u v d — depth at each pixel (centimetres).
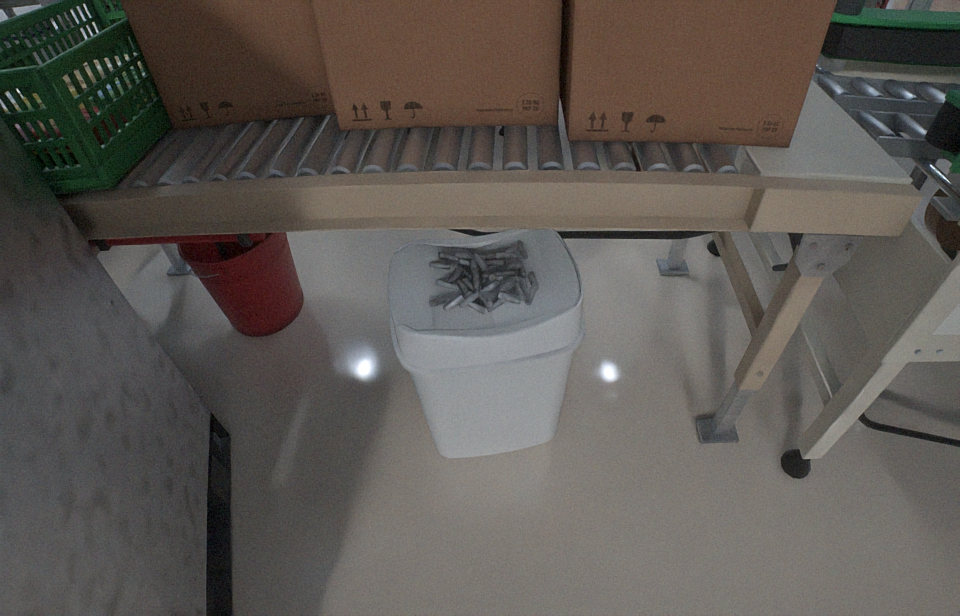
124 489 64.6
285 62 72.4
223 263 113.1
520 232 93.8
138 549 63.3
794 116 62.7
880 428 90.5
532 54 64.4
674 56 58.8
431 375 81.8
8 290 51.0
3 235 51.8
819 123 72.3
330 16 61.8
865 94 83.6
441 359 80.3
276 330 136.8
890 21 83.0
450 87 68.6
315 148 71.5
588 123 66.4
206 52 71.0
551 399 96.3
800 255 68.0
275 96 76.5
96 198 68.9
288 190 69.2
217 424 108.4
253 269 119.3
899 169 62.7
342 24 62.6
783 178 62.4
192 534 80.2
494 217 70.3
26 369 51.3
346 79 68.3
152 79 75.6
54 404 54.7
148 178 70.9
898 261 64.9
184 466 85.2
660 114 64.6
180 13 66.4
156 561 66.7
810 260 68.6
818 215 63.1
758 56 57.4
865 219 62.8
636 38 57.6
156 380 83.6
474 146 69.2
